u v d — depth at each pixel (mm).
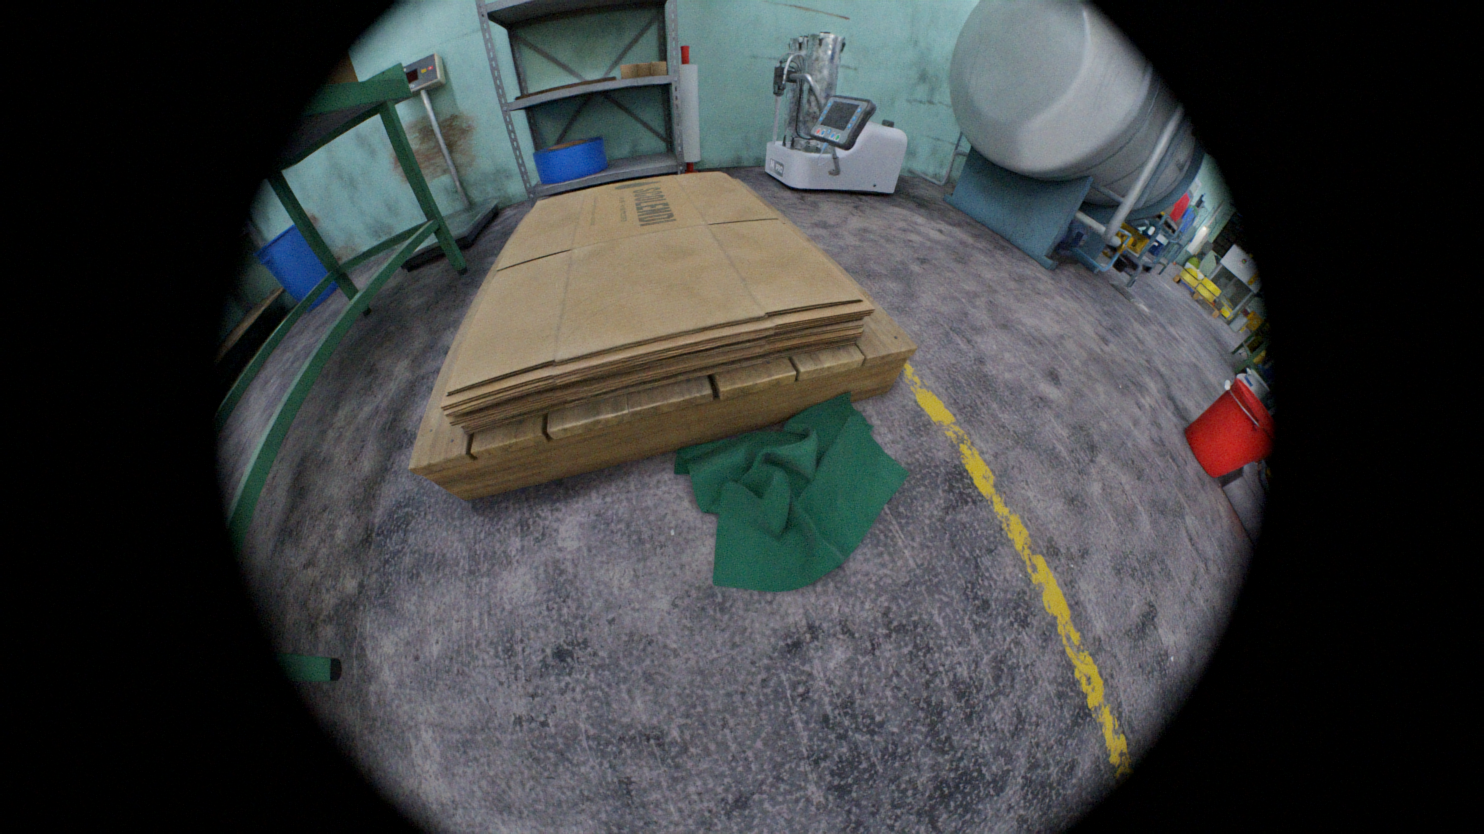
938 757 220
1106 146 544
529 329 341
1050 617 306
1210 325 1506
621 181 1447
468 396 286
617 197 651
